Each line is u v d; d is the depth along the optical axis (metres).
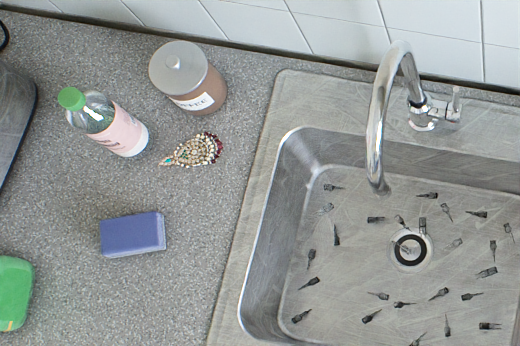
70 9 1.340
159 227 1.254
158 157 1.304
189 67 1.224
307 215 1.455
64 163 1.302
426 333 1.404
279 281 1.397
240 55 1.345
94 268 1.261
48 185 1.293
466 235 1.445
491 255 1.436
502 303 1.416
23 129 1.295
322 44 1.292
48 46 1.350
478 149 1.302
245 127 1.315
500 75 1.286
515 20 1.088
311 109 1.319
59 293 1.252
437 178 1.456
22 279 1.213
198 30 1.329
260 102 1.325
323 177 1.471
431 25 1.150
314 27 1.232
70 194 1.290
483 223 1.450
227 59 1.343
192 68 1.224
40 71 1.340
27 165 1.301
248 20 1.251
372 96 0.946
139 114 1.321
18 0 1.342
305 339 1.402
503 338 1.401
